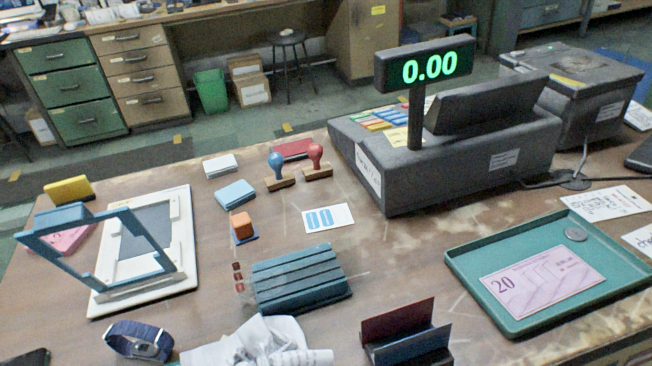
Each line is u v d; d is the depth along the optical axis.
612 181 0.635
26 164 2.667
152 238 0.445
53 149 2.800
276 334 0.452
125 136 2.858
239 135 2.719
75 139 2.742
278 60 3.505
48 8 2.459
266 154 0.792
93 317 0.509
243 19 3.181
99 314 0.509
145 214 0.657
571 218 0.573
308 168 0.713
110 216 0.385
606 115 0.684
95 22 2.439
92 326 0.506
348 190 0.678
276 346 0.454
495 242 0.552
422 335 0.396
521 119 0.621
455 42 0.498
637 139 0.719
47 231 0.373
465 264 0.526
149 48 2.545
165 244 0.596
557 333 0.443
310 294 0.486
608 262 0.509
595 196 0.608
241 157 0.792
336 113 2.846
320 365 0.400
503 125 0.611
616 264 0.505
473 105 0.580
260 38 3.302
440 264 0.534
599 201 0.598
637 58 3.107
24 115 2.957
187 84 3.303
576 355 0.422
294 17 3.292
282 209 0.654
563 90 0.654
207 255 0.586
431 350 0.420
